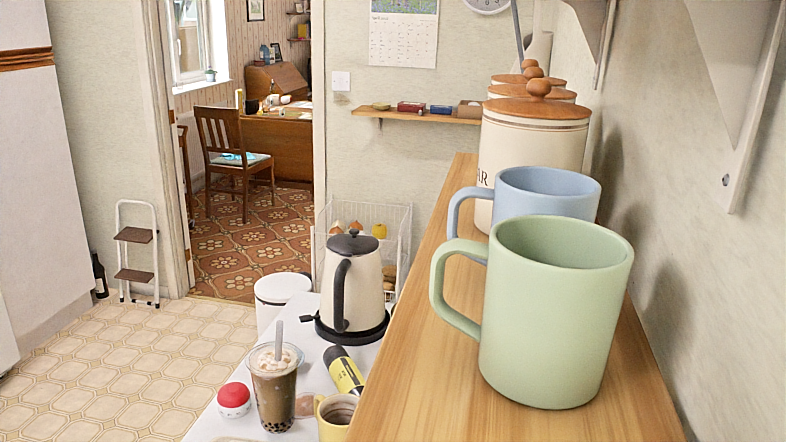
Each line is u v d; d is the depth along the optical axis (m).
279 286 2.395
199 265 3.507
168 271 3.023
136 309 2.975
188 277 3.180
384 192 2.582
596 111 0.740
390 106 2.423
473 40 2.245
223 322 2.889
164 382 2.409
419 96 2.379
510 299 0.294
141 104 2.687
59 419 2.156
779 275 0.234
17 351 2.330
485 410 0.309
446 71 2.315
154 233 2.880
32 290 2.488
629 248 0.298
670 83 0.421
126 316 2.904
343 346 1.190
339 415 0.917
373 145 2.508
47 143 2.485
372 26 2.302
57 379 2.389
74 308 2.844
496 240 0.302
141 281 2.890
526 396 0.306
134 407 2.248
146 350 2.626
